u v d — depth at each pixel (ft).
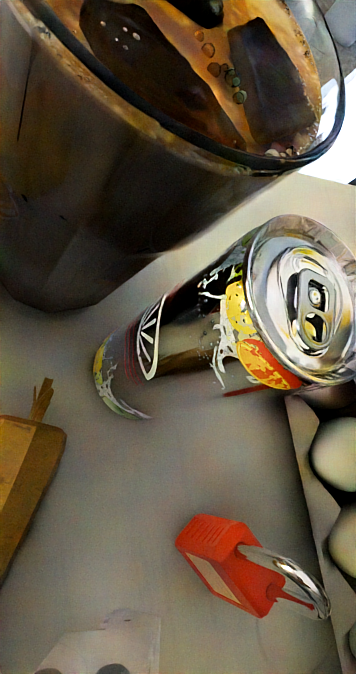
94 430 0.645
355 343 0.409
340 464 0.717
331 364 0.371
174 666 0.613
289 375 0.341
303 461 0.756
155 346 0.461
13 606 0.526
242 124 0.282
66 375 0.645
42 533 0.567
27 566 0.546
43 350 0.636
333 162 4.440
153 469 0.681
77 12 0.227
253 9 0.333
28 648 0.522
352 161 4.285
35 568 0.551
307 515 0.835
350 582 0.728
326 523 0.723
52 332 0.651
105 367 0.604
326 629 0.783
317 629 0.772
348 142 4.242
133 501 0.648
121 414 0.651
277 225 0.379
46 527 0.571
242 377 0.371
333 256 0.427
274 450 0.834
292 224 0.393
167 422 0.719
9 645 0.513
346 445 0.722
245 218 0.982
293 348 0.348
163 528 0.662
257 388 0.379
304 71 0.351
